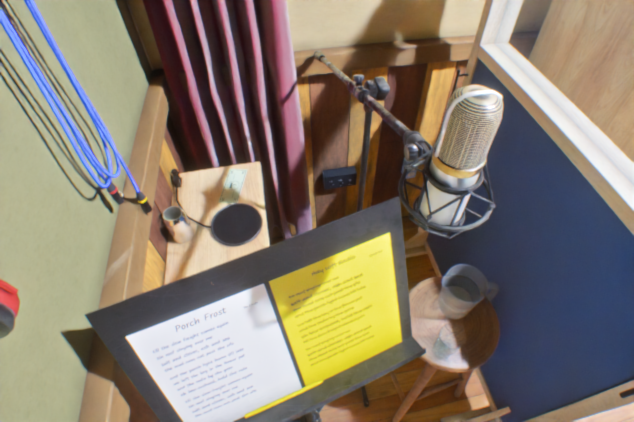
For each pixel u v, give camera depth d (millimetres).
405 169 425
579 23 1108
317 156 1648
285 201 1831
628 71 972
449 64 1397
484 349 1006
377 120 1551
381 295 670
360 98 693
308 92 1383
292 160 1413
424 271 1904
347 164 1730
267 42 1062
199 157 1455
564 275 885
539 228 960
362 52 1245
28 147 520
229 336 575
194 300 528
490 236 1219
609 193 713
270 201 1799
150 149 941
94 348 600
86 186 678
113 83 867
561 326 916
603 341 779
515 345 1143
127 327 503
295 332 624
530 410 1094
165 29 1064
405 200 403
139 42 1097
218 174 1285
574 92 1181
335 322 651
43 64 583
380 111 594
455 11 1236
